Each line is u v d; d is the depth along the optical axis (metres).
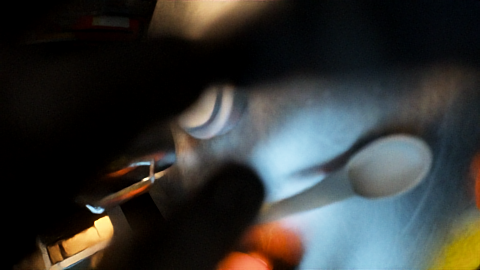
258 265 0.151
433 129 0.057
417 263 0.066
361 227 0.099
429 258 0.059
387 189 0.078
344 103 0.092
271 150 0.135
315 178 0.116
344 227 0.108
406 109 0.067
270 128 0.130
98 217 0.260
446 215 0.053
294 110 0.114
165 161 0.222
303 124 0.113
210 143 0.179
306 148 0.116
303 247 0.137
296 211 0.101
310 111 0.107
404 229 0.076
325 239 0.121
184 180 0.240
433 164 0.060
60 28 0.344
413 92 0.062
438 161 0.057
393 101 0.071
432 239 0.059
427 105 0.057
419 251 0.066
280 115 0.122
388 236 0.085
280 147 0.129
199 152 0.196
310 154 0.115
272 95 0.122
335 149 0.102
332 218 0.114
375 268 0.093
